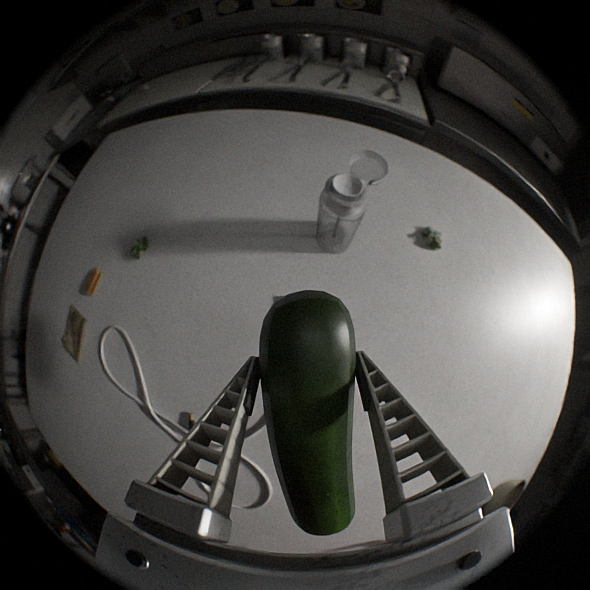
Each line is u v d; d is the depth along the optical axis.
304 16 0.346
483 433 0.247
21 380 0.689
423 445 0.056
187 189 0.363
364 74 0.416
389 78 0.414
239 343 0.306
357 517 0.235
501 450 0.228
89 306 0.332
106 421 0.285
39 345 0.324
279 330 0.085
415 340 0.294
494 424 0.247
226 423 0.080
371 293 0.310
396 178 0.347
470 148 0.386
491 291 0.298
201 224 0.345
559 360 0.243
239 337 0.307
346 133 0.374
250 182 0.356
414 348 0.291
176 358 0.305
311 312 0.083
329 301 0.088
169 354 0.307
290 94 0.420
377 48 0.357
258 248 0.331
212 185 0.360
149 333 0.315
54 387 0.299
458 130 0.358
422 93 0.439
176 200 0.360
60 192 0.992
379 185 0.344
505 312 0.289
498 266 0.306
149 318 0.319
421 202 0.335
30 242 0.803
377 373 0.089
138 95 0.506
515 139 0.374
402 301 0.305
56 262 0.368
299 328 0.082
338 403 0.083
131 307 0.325
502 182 0.432
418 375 0.283
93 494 0.229
